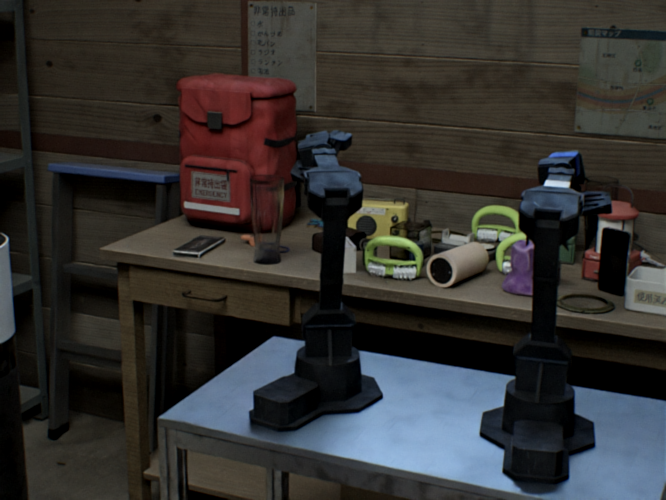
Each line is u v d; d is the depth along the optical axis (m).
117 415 3.459
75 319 3.431
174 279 2.520
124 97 3.138
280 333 3.118
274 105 2.637
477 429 1.871
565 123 2.615
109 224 3.279
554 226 1.653
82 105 3.210
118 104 3.154
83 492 2.998
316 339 1.975
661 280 2.211
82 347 3.226
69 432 3.380
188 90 2.682
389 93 2.789
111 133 3.191
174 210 3.090
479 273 2.404
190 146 2.733
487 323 2.239
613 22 2.508
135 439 2.720
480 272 2.412
